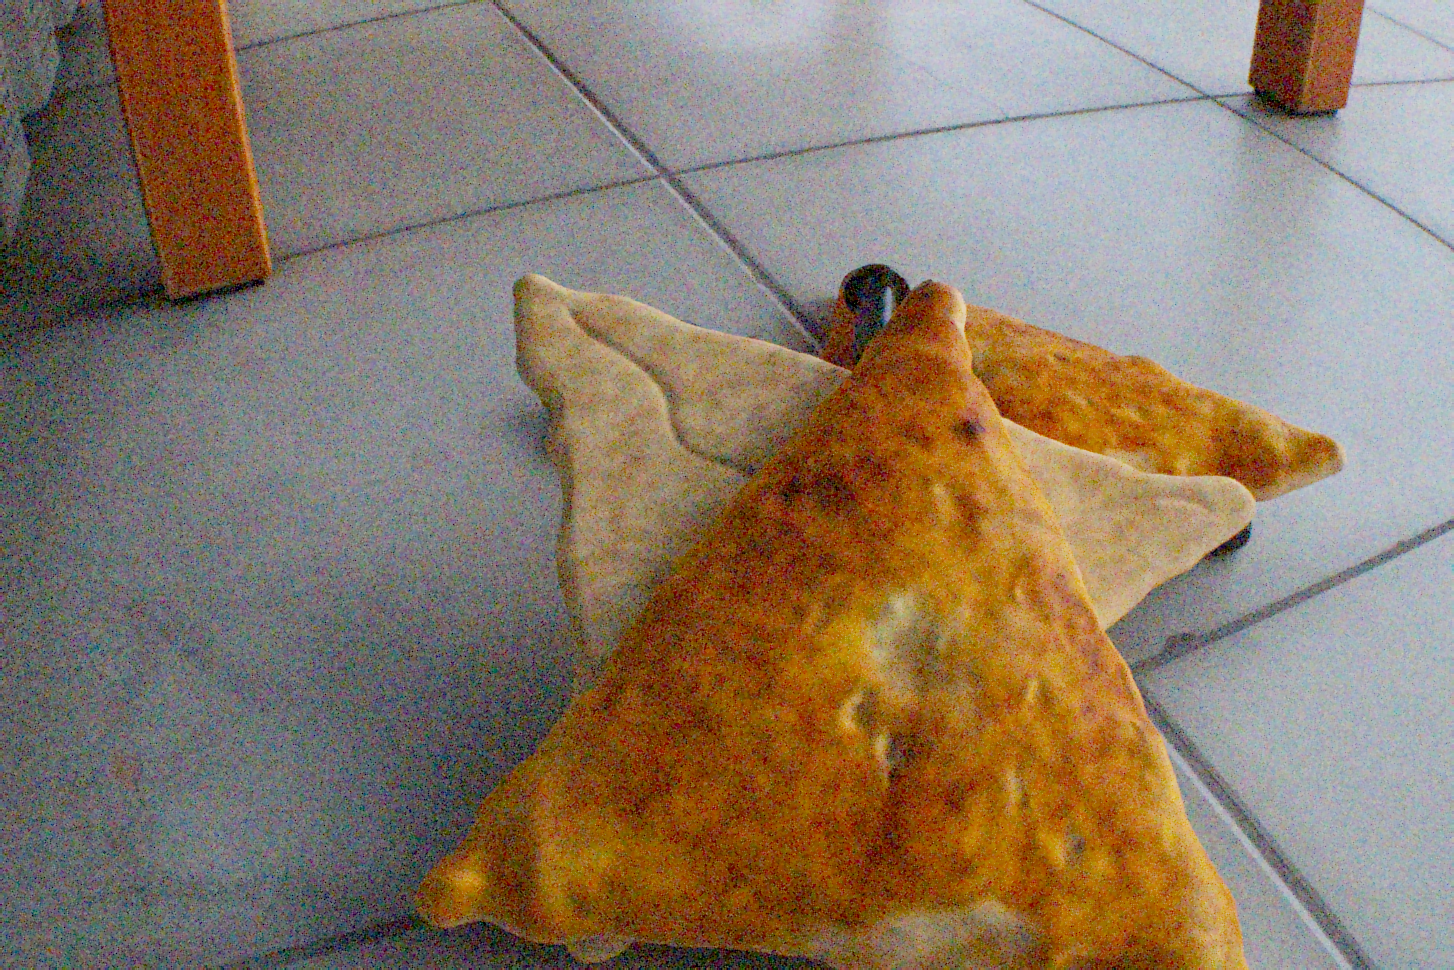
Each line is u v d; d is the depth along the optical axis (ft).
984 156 1.816
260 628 1.058
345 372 1.375
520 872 0.756
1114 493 0.952
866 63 2.138
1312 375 1.355
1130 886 0.738
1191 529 0.936
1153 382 1.103
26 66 1.947
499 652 1.038
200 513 1.183
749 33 2.273
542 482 1.215
